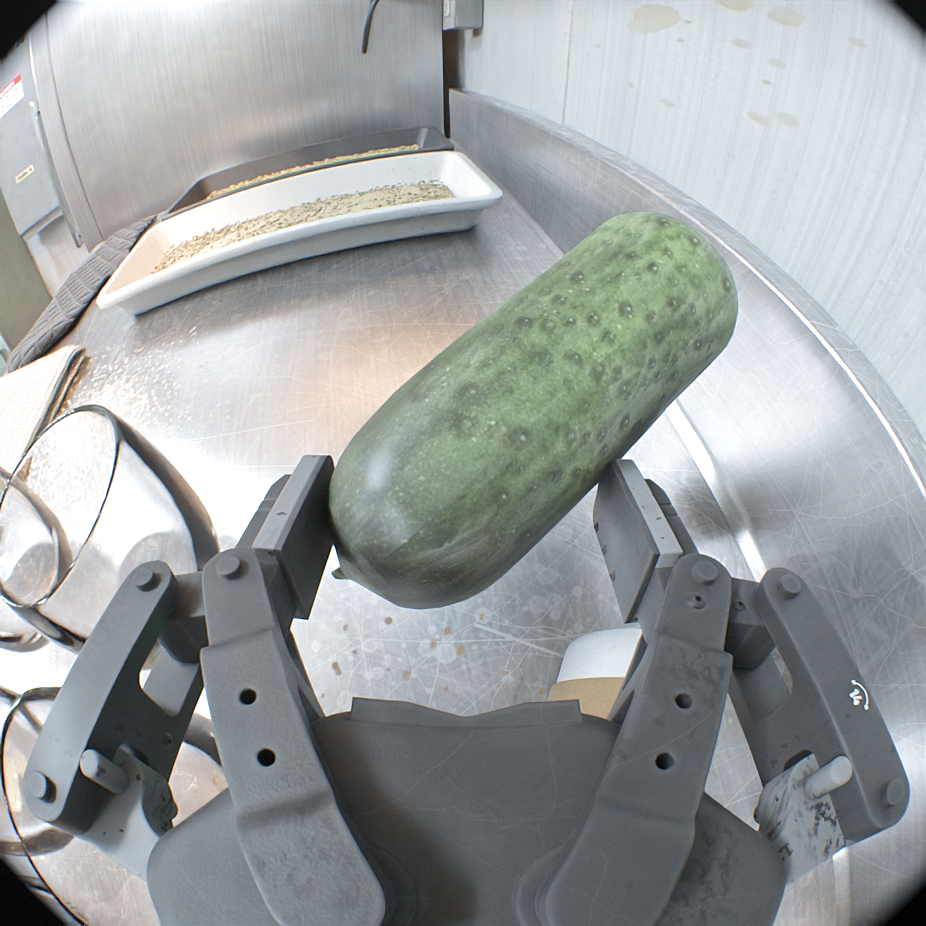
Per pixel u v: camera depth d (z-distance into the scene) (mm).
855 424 102
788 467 140
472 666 146
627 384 90
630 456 200
